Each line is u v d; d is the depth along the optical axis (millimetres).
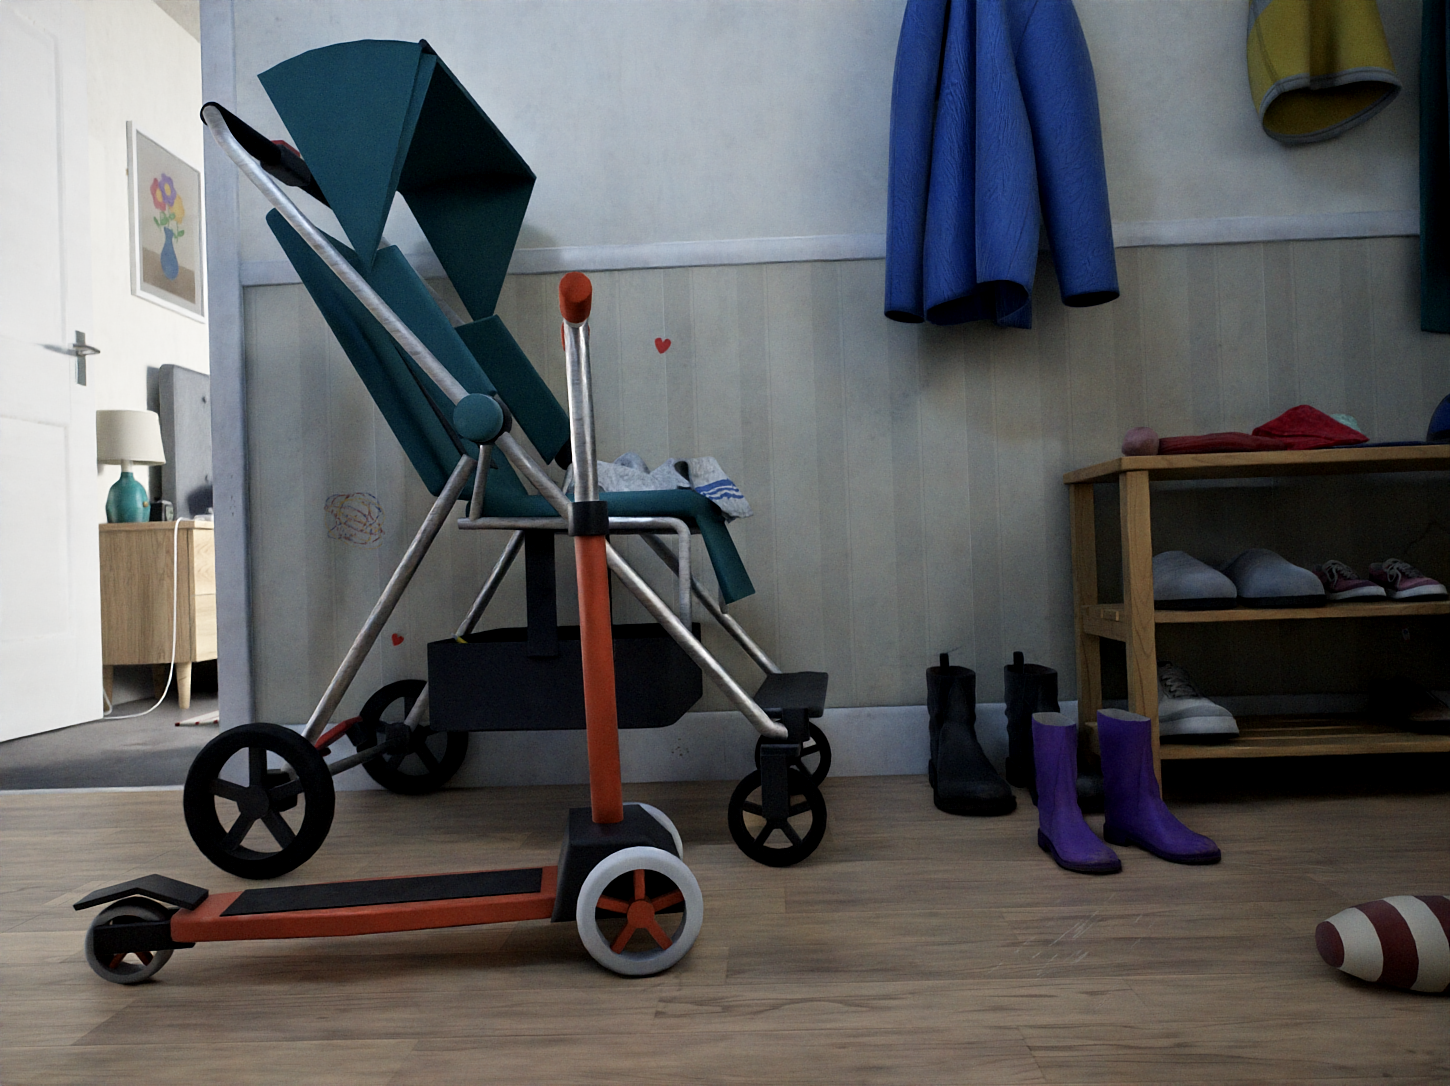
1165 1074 815
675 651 1508
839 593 1963
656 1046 891
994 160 1747
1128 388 1952
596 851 1069
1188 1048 855
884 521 1963
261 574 1998
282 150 1658
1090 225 1796
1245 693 1938
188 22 4004
